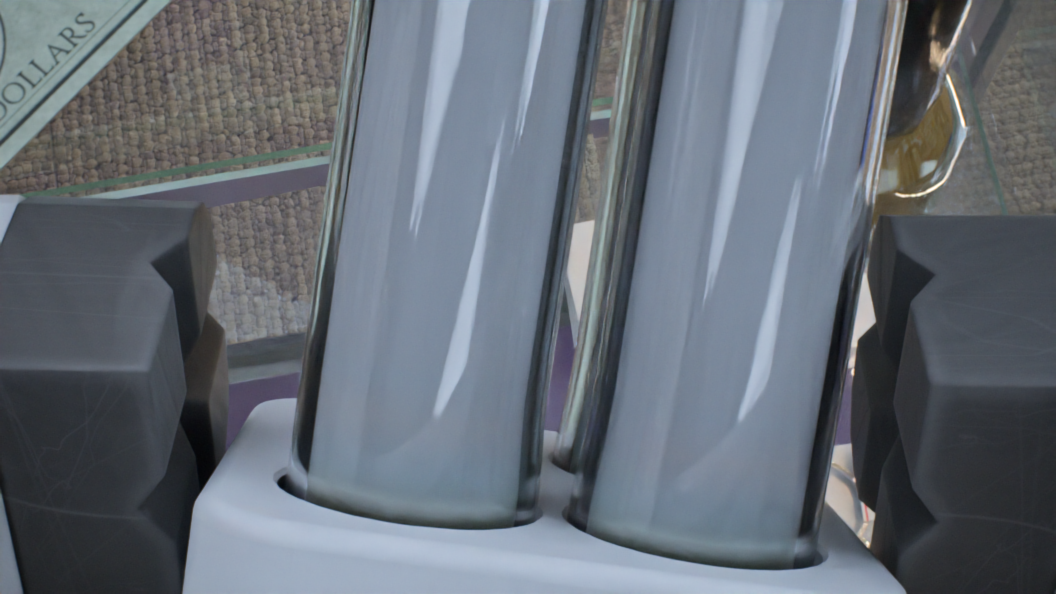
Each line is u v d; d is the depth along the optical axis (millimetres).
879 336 100
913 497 95
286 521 84
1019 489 91
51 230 96
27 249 95
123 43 382
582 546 88
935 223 98
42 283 92
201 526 86
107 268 94
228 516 85
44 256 94
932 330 90
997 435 89
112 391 88
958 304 92
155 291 92
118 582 95
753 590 85
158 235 96
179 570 95
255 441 101
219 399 106
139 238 96
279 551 84
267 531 84
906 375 93
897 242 96
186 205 99
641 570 85
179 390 94
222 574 85
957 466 90
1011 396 87
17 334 89
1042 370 88
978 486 91
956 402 88
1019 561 94
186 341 99
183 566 96
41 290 92
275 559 84
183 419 101
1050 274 94
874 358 105
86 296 92
